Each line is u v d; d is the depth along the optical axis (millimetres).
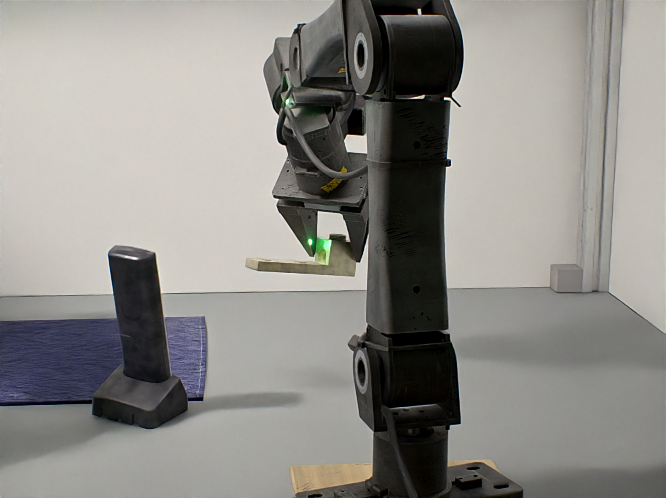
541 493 1155
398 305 1064
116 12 1795
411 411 1101
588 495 1152
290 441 1281
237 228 1875
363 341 1075
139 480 1178
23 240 1845
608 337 1669
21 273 1854
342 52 1175
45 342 1609
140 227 1860
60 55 1799
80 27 1794
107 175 1840
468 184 1899
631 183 1808
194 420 1340
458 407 1084
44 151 1823
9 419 1338
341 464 1193
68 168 1832
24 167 1825
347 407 1385
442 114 1048
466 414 1366
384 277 1064
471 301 1852
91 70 1808
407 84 1038
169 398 1333
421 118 1044
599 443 1283
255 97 1840
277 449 1259
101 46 1803
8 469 1202
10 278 1854
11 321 1707
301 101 1316
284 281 1899
